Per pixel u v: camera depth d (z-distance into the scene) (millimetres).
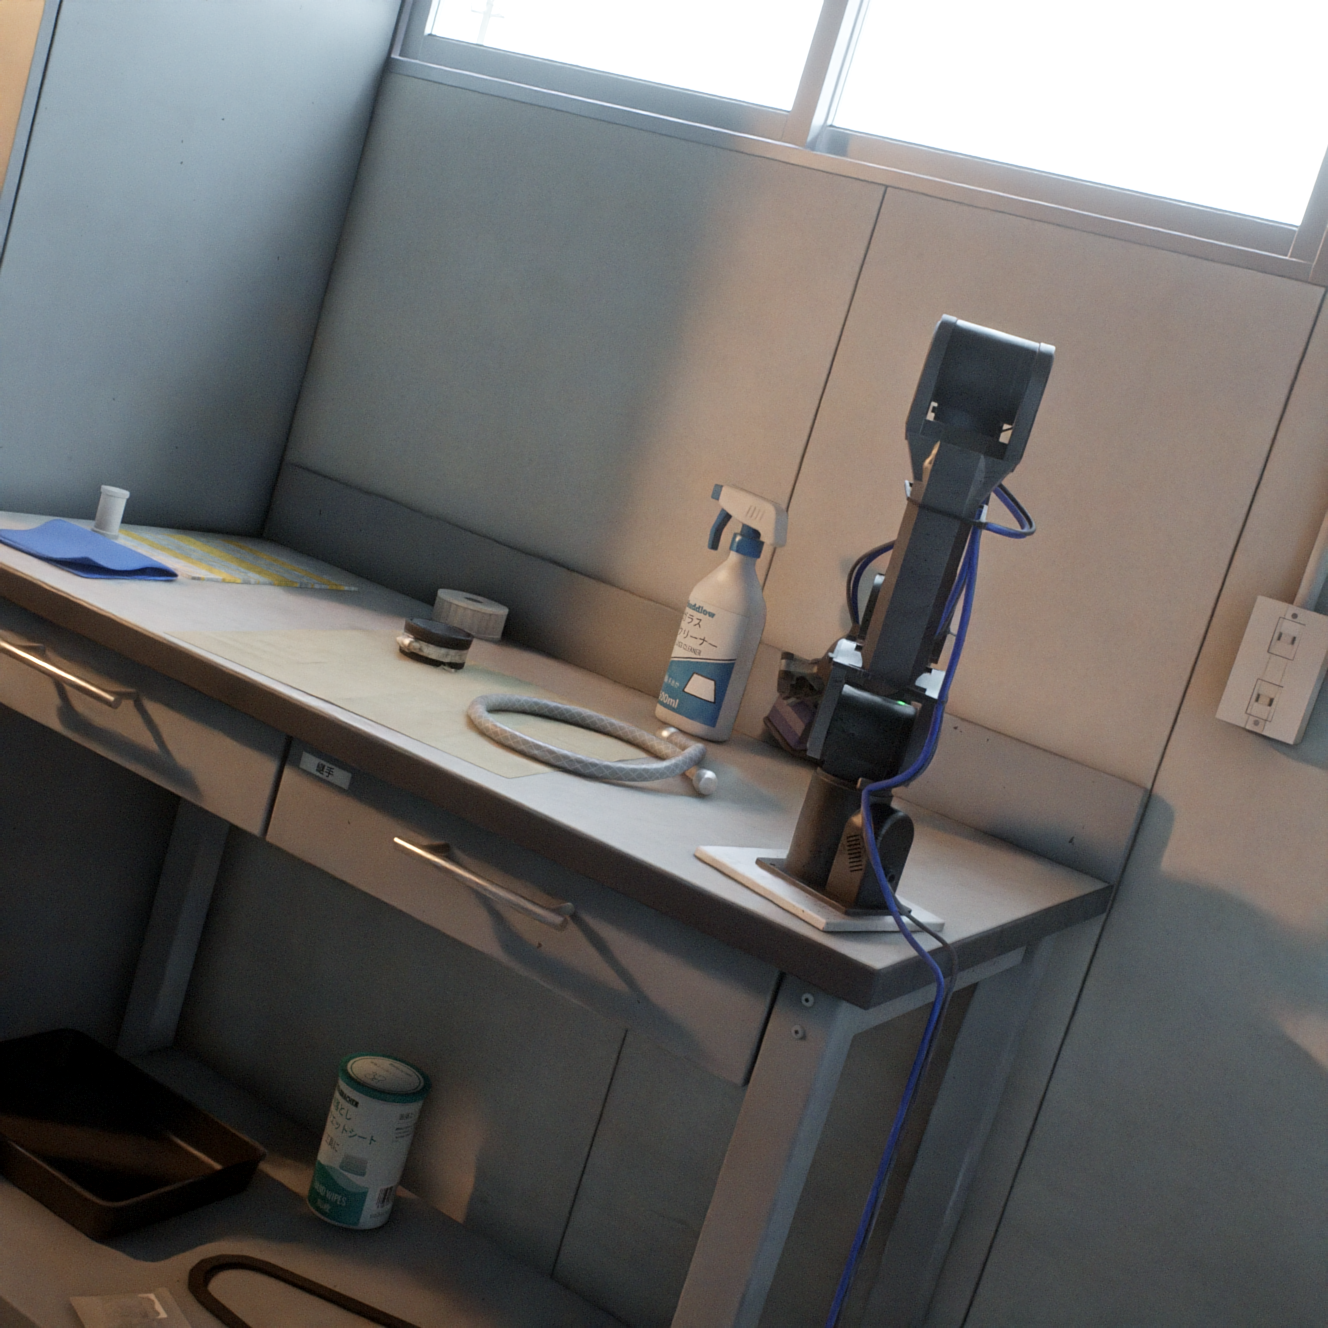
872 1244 1877
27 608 1638
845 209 1895
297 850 1517
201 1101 2196
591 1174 2049
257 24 2007
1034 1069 1791
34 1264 1762
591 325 2051
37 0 1780
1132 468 1743
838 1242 1896
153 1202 1869
